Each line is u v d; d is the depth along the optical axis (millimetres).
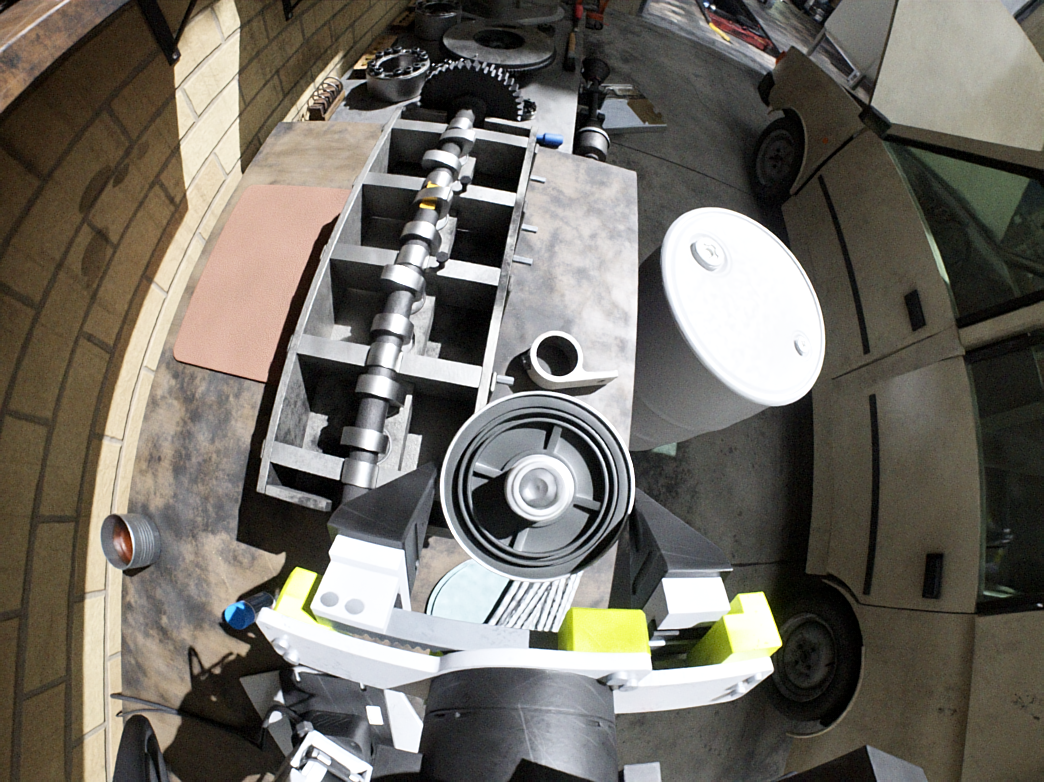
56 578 218
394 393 295
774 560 1382
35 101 135
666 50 2363
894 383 943
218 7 286
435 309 398
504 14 820
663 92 2114
